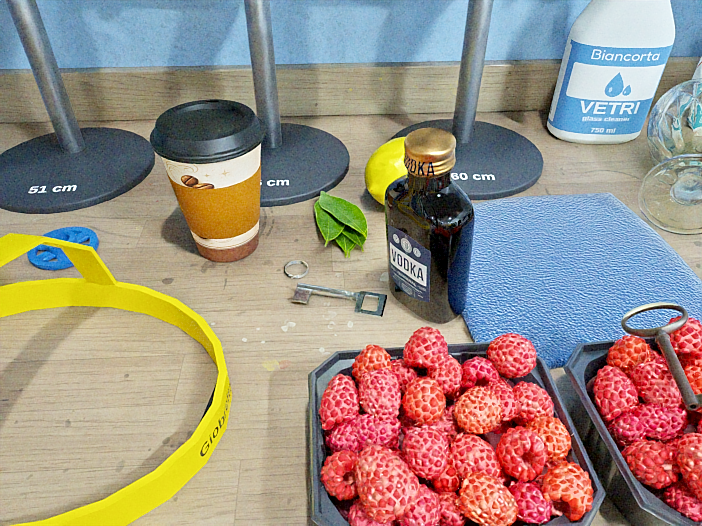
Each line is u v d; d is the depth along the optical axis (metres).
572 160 0.598
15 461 0.318
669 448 0.270
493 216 0.505
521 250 0.466
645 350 0.312
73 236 0.465
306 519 0.293
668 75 0.677
